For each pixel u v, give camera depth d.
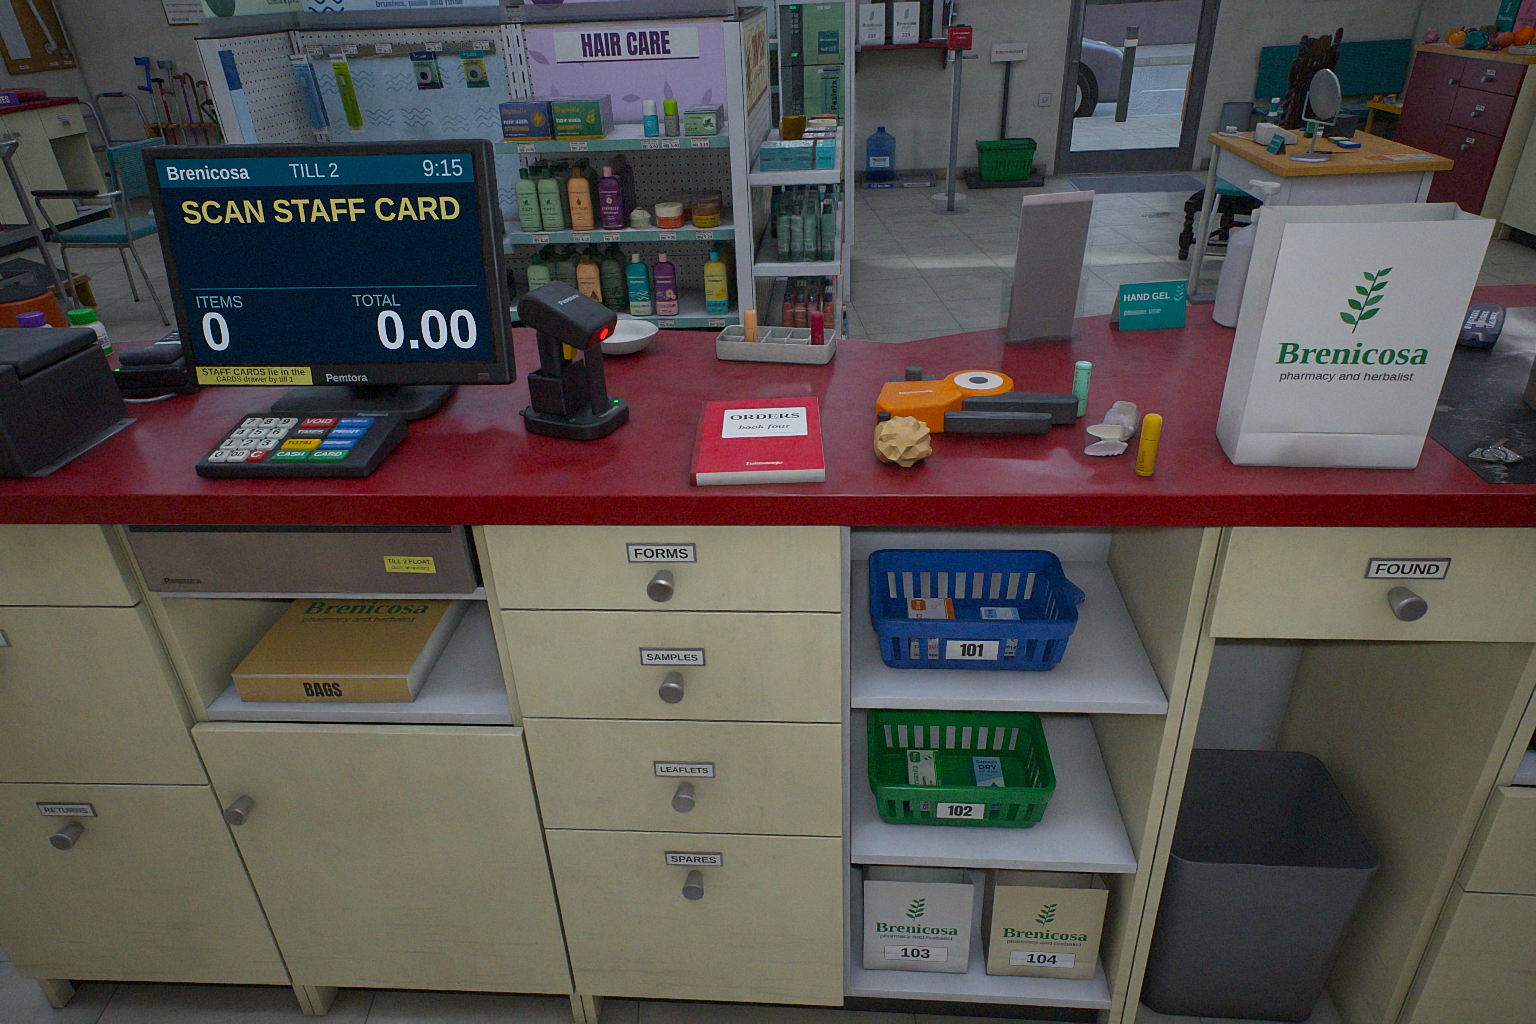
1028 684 1.260
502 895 1.458
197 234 1.261
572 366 1.226
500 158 3.231
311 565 1.193
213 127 7.963
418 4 3.068
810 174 2.777
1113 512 1.052
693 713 1.261
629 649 1.219
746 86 2.753
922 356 1.434
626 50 3.046
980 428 1.168
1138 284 1.481
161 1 7.663
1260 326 1.036
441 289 1.255
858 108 7.638
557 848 1.401
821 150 2.777
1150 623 1.294
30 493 1.151
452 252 1.240
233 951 1.566
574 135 2.881
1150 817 1.311
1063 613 1.273
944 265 5.612
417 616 1.438
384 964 1.556
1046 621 1.226
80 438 1.259
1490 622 1.107
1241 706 1.773
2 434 1.153
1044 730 1.595
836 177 2.775
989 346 1.459
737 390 1.347
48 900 1.537
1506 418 1.161
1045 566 1.370
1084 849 1.381
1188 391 1.276
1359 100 7.287
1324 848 1.559
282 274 1.267
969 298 5.041
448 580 1.188
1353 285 0.981
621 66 3.069
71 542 1.204
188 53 7.839
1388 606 1.107
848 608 1.187
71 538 1.201
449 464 1.175
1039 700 1.233
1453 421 1.161
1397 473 1.056
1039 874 1.534
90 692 1.321
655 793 1.335
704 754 1.294
